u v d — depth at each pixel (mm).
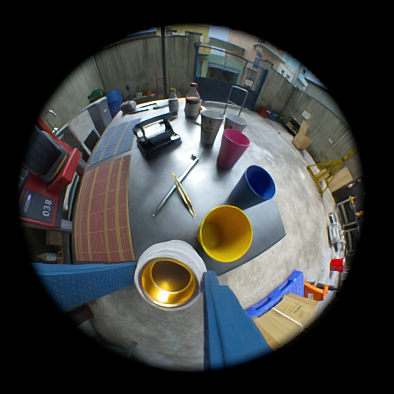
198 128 366
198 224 213
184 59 1037
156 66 1095
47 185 121
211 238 198
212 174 267
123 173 251
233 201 212
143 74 1213
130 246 178
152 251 93
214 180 260
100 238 173
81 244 154
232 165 262
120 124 390
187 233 204
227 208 132
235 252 118
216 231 205
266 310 413
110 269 52
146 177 252
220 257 114
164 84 833
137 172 257
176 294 74
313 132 1654
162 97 2143
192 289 66
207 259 183
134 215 210
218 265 178
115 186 233
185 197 236
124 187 236
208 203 233
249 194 151
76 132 510
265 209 236
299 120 2046
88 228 177
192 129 359
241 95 2248
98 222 188
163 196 233
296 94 1347
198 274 69
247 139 207
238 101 2529
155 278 83
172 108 410
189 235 202
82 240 159
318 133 1436
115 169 256
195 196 238
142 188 238
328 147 1223
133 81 1304
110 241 175
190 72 1470
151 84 1605
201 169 272
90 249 156
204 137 296
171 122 382
